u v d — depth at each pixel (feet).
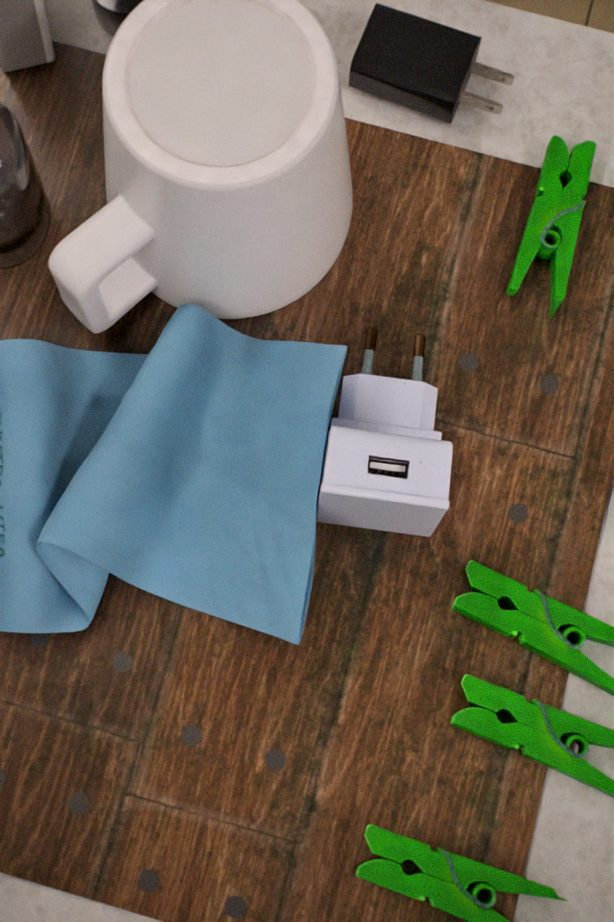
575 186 1.658
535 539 1.585
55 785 1.519
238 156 1.367
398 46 1.667
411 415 1.560
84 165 1.697
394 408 1.562
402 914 1.486
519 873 1.497
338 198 1.533
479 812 1.512
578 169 1.663
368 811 1.512
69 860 1.500
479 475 1.603
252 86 1.385
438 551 1.582
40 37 1.667
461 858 1.470
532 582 1.573
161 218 1.443
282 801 1.515
